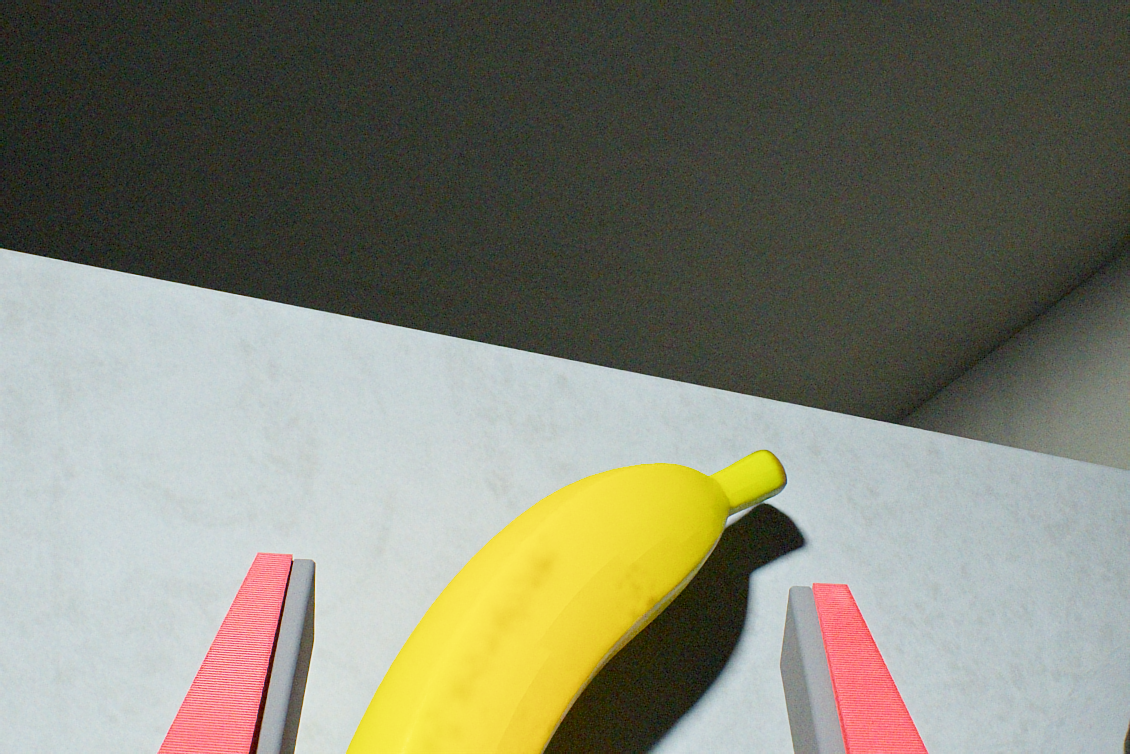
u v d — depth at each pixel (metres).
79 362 0.427
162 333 0.440
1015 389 0.866
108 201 0.737
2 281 0.427
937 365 0.887
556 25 0.679
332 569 0.434
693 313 0.835
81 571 0.407
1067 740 0.483
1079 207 0.794
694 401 0.501
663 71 0.704
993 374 0.879
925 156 0.758
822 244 0.801
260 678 0.176
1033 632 0.520
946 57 0.710
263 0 0.655
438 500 0.454
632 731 0.451
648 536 0.437
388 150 0.728
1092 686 0.496
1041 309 0.856
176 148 0.715
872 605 0.499
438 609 0.417
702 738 0.459
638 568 0.432
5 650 0.392
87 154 0.713
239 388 0.443
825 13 0.685
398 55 0.684
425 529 0.449
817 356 0.872
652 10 0.676
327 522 0.439
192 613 0.414
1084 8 0.692
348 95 0.700
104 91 0.685
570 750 0.442
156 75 0.681
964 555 0.520
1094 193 0.787
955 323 0.860
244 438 0.438
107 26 0.657
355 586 0.435
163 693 0.404
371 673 0.428
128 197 0.736
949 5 0.686
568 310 0.825
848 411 0.914
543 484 0.469
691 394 0.501
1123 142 0.760
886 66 0.711
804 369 0.880
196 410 0.436
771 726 0.469
